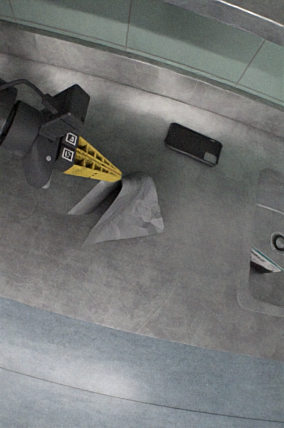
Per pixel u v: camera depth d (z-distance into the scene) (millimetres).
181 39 535
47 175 282
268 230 839
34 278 500
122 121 638
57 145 294
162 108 670
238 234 601
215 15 246
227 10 238
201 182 624
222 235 593
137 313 514
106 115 636
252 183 648
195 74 608
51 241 527
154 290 533
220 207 613
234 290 560
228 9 237
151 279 538
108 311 506
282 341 544
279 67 535
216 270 567
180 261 559
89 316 497
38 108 611
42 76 641
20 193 544
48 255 517
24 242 516
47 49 608
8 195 538
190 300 538
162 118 661
